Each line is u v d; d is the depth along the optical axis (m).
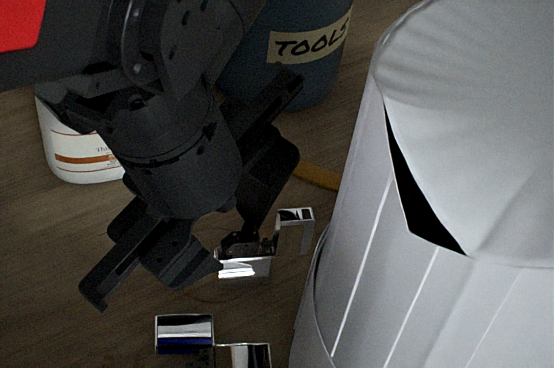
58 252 0.570
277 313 0.555
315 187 0.627
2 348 0.522
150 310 0.548
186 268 0.452
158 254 0.444
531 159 0.313
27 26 0.240
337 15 0.614
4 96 0.658
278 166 0.471
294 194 0.621
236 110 0.479
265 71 0.636
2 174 0.609
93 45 0.283
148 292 0.556
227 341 0.539
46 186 0.605
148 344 0.532
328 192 0.625
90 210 0.595
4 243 0.571
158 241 0.448
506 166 0.311
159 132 0.370
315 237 0.597
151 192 0.419
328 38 0.625
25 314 0.538
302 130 0.663
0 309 0.539
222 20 0.371
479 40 0.354
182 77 0.327
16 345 0.524
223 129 0.414
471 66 0.343
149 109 0.355
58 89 0.458
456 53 0.347
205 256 0.453
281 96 0.474
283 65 0.481
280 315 0.554
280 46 0.615
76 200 0.600
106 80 0.292
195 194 0.420
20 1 0.232
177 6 0.296
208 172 0.413
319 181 0.626
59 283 0.555
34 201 0.596
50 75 0.261
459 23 0.360
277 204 0.613
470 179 0.307
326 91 0.679
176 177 0.403
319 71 0.649
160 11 0.291
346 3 0.614
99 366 0.520
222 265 0.516
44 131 0.575
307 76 0.645
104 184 0.611
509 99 0.332
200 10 0.319
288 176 0.478
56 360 0.520
